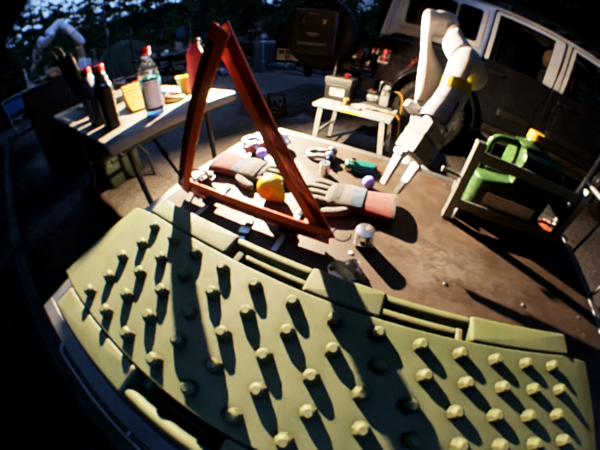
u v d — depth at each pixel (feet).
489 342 0.889
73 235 2.598
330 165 2.362
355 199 1.818
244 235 1.446
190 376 0.569
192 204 1.575
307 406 0.581
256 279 0.915
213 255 1.002
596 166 1.795
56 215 2.686
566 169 6.851
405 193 2.205
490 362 0.799
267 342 0.762
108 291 0.663
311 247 1.510
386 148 7.302
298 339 0.801
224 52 0.857
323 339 0.822
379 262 1.515
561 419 0.527
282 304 0.903
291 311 0.887
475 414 0.626
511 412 0.618
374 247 1.611
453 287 1.441
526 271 1.649
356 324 0.898
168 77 14.454
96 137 1.383
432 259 1.611
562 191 1.524
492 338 0.905
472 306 1.338
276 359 0.719
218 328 0.707
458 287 1.446
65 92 2.607
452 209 1.936
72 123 1.573
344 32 6.211
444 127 1.451
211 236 1.085
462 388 0.701
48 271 1.834
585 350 1.064
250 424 0.511
